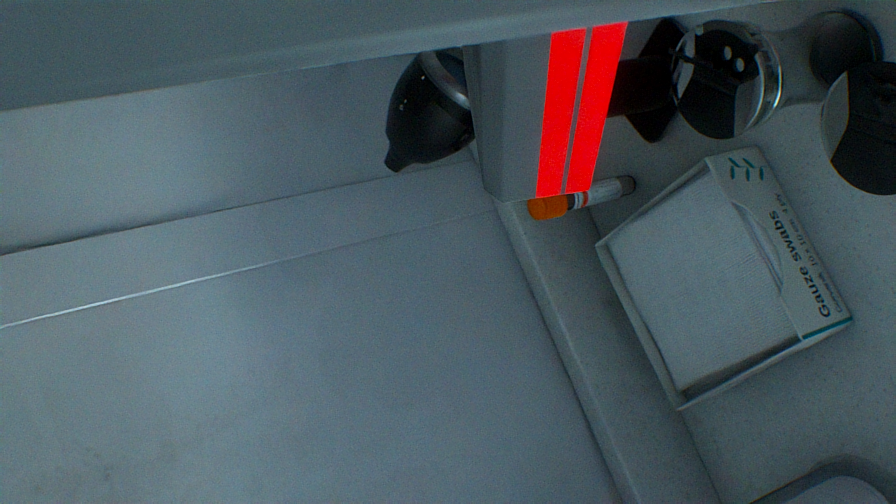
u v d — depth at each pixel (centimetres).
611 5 7.5
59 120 61.0
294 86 69.3
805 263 60.2
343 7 7.2
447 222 70.9
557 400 69.6
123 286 58.9
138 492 55.4
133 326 58.5
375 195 68.8
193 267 61.2
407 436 63.7
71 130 61.1
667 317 65.9
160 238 60.9
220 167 64.6
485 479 65.0
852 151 46.9
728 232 61.1
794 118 60.7
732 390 68.0
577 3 7.5
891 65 44.8
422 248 69.2
